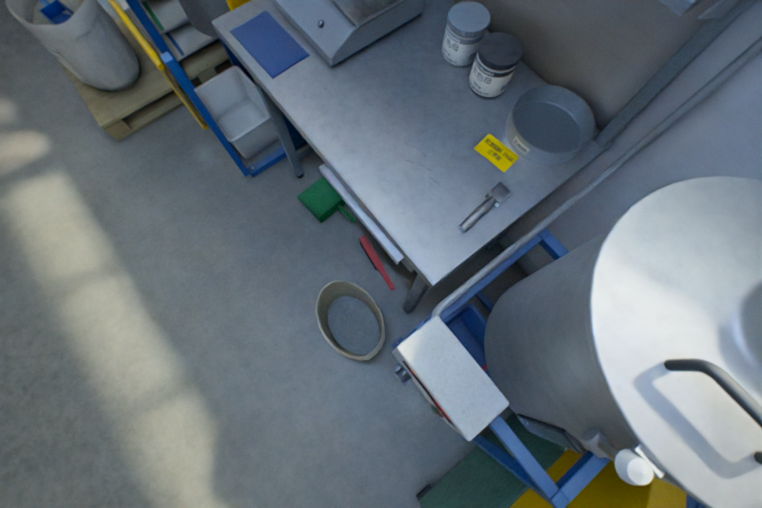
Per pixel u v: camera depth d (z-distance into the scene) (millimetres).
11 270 1660
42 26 1435
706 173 771
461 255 806
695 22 634
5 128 1890
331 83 946
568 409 451
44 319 1594
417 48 983
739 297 339
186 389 1511
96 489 1399
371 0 894
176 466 1425
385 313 1614
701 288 346
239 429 1467
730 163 723
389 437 1463
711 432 314
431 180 862
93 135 1881
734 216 376
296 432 1465
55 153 1847
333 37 913
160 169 1824
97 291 1634
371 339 1540
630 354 336
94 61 1603
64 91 1964
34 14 1599
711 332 333
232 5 1051
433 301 1632
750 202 384
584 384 392
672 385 325
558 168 874
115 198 1774
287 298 1631
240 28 997
